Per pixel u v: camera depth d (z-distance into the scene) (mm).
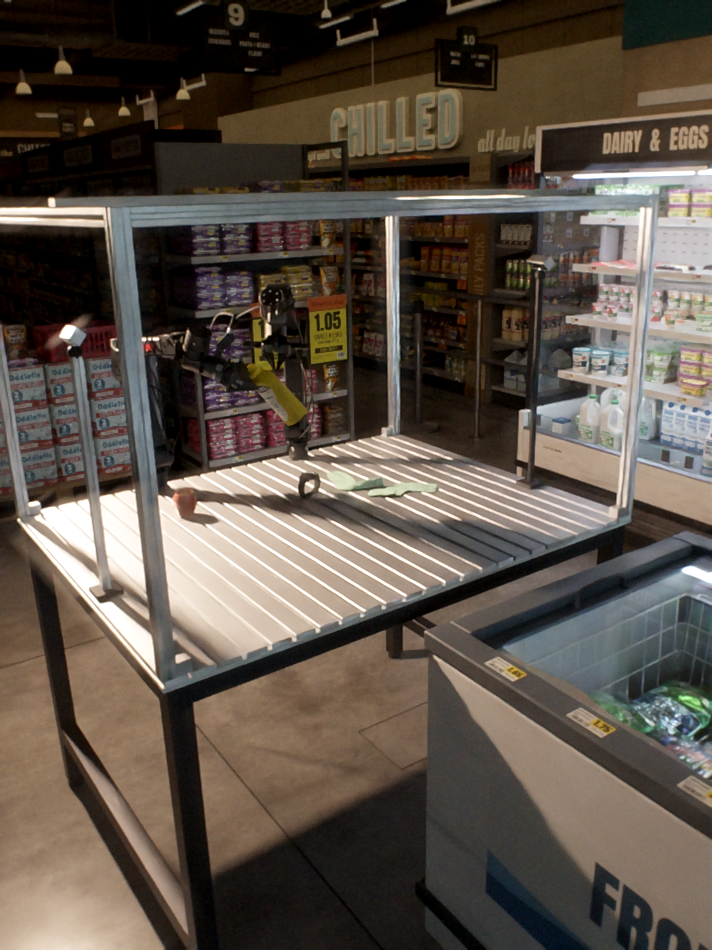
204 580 1819
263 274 5050
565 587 1798
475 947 1685
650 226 1891
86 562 1931
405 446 2755
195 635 1590
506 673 1480
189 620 1647
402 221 7659
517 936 1579
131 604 1717
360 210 1434
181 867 1622
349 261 5280
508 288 6531
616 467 3980
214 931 1669
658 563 1933
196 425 5185
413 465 2561
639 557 1936
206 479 2483
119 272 1212
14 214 1624
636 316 1972
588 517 2127
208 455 5147
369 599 1718
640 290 1954
